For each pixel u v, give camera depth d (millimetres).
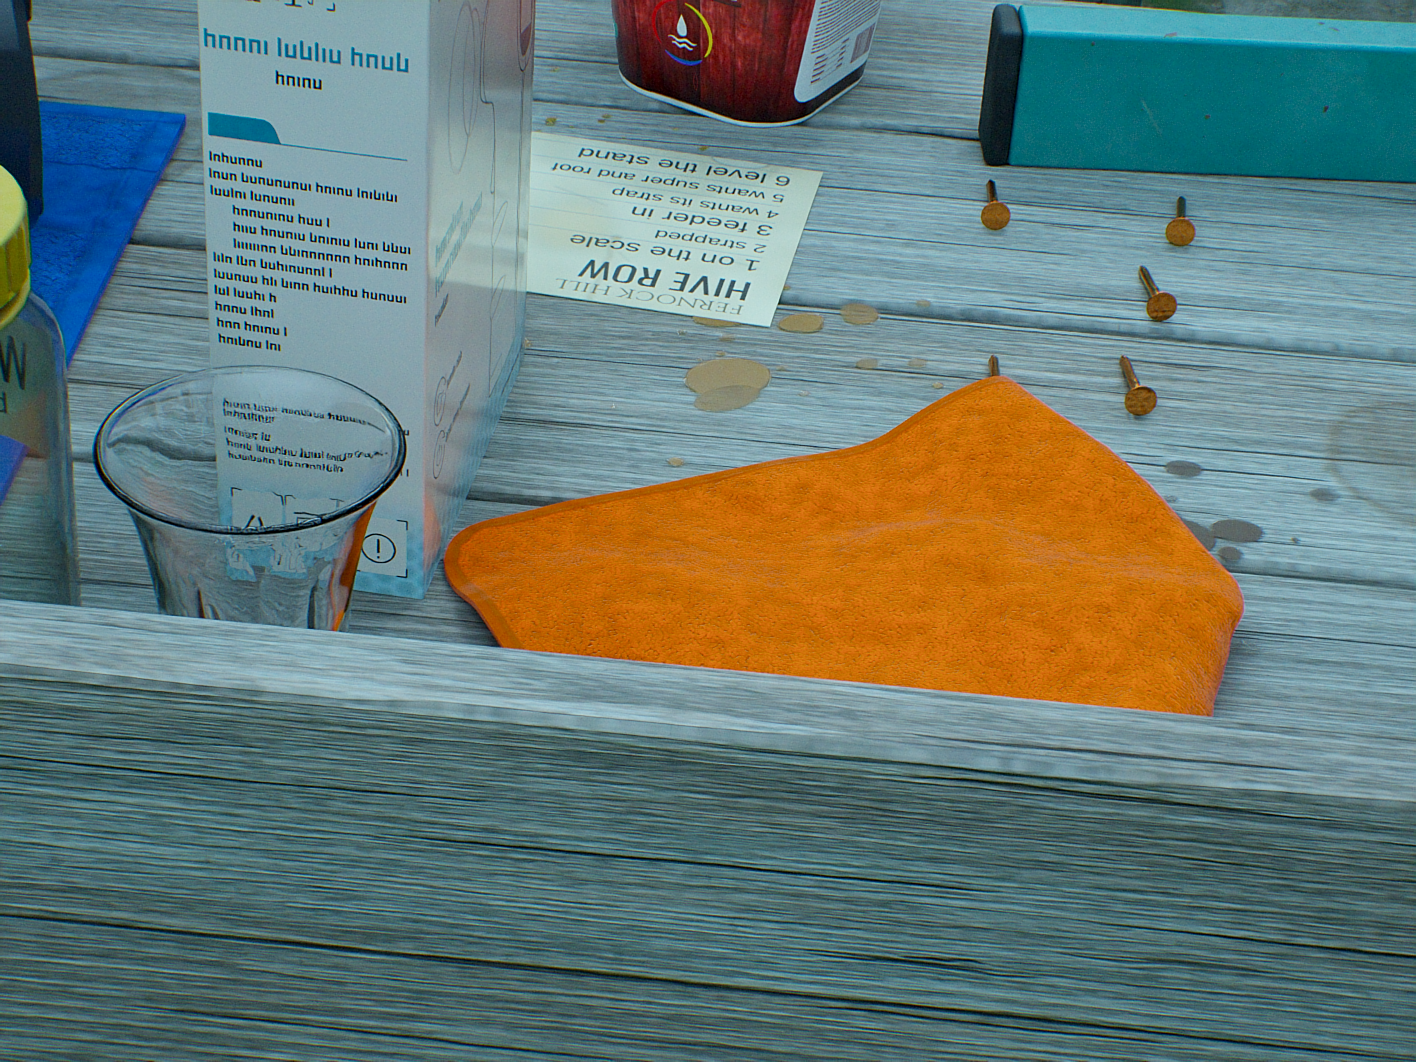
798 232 956
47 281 895
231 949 604
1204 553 795
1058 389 888
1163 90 988
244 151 720
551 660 580
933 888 580
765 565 792
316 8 697
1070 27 980
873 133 1017
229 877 593
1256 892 574
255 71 708
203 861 592
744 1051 607
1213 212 985
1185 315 928
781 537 811
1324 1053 595
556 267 929
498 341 838
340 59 703
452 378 780
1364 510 844
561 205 961
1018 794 566
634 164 987
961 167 1001
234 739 574
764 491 826
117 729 575
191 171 967
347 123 711
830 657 755
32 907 602
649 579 777
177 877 594
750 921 589
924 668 750
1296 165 1004
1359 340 922
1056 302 930
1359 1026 590
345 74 705
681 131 1010
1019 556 784
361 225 726
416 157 713
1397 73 986
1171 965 586
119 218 929
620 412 863
